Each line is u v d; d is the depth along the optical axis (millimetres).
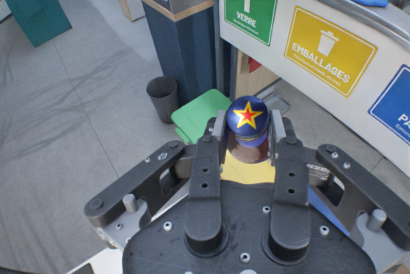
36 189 1578
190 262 63
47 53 2652
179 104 1729
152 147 1710
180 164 115
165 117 1751
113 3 3272
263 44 800
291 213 64
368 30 464
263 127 124
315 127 1693
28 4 2266
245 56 1322
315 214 72
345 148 1570
